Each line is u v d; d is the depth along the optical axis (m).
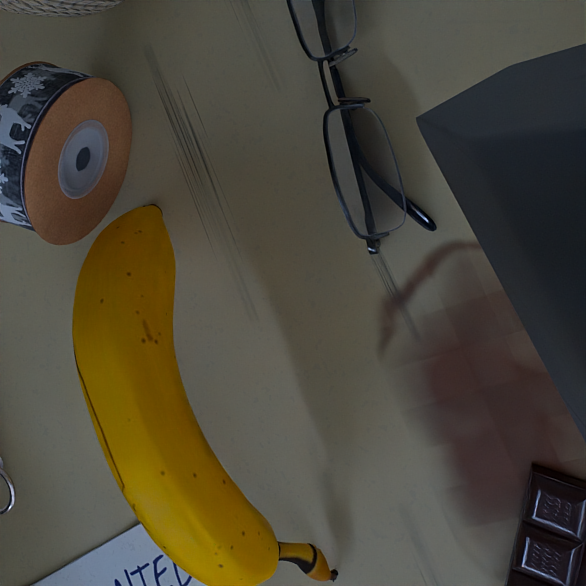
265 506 0.391
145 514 0.314
